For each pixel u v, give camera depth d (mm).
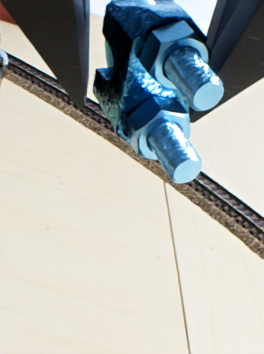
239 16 140
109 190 449
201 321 350
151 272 376
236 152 602
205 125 639
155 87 159
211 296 375
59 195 420
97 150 500
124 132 165
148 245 402
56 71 158
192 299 366
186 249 413
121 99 158
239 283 398
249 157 602
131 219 423
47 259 354
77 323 315
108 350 305
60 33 144
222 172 546
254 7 130
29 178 426
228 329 351
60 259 358
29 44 682
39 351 290
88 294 339
